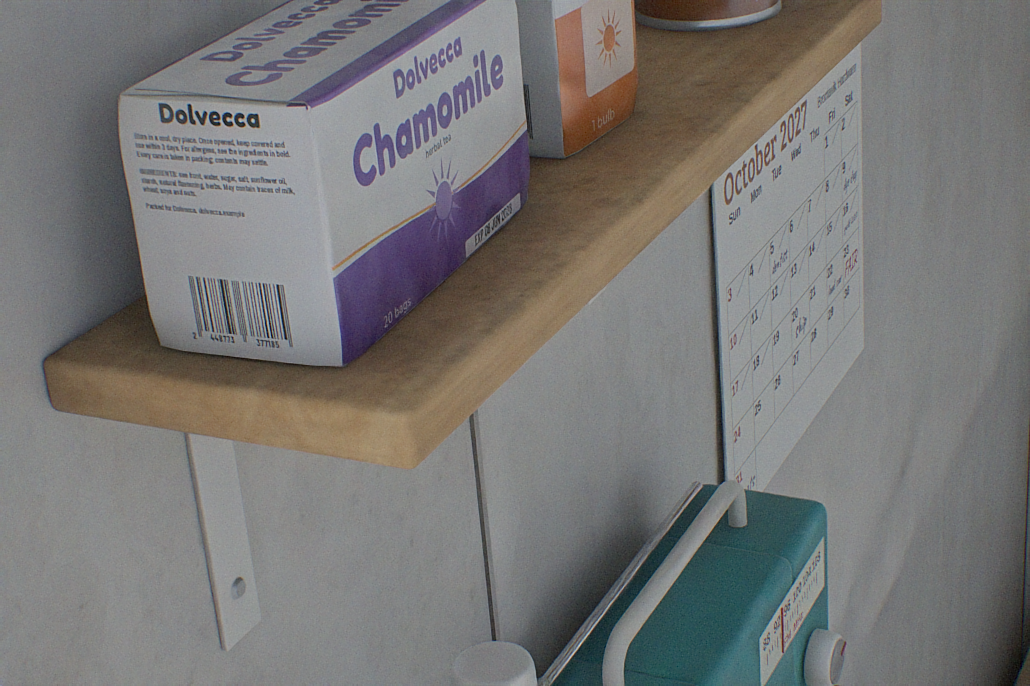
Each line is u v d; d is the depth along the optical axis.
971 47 1.566
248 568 0.653
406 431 0.493
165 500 0.609
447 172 0.563
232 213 0.509
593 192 0.633
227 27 0.609
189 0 0.589
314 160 0.492
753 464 1.144
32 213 0.534
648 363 0.983
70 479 0.564
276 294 0.515
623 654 0.817
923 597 1.652
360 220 0.515
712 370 1.076
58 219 0.545
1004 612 2.025
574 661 0.854
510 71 0.600
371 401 0.499
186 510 0.620
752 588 0.897
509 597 0.849
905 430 1.517
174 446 0.610
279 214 0.503
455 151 0.567
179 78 0.519
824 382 1.263
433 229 0.558
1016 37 1.725
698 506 0.972
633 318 0.957
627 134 0.686
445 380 0.509
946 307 1.598
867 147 1.315
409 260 0.546
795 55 0.760
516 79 0.606
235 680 0.660
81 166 0.551
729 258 1.062
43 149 0.535
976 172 1.641
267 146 0.495
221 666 0.651
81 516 0.571
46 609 0.561
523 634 0.868
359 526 0.726
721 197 1.039
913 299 1.489
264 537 0.666
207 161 0.505
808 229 1.191
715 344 1.075
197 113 0.500
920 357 1.534
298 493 0.683
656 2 0.810
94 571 0.580
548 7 0.641
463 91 0.568
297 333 0.518
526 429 0.855
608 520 0.959
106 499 0.581
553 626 0.911
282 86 0.503
